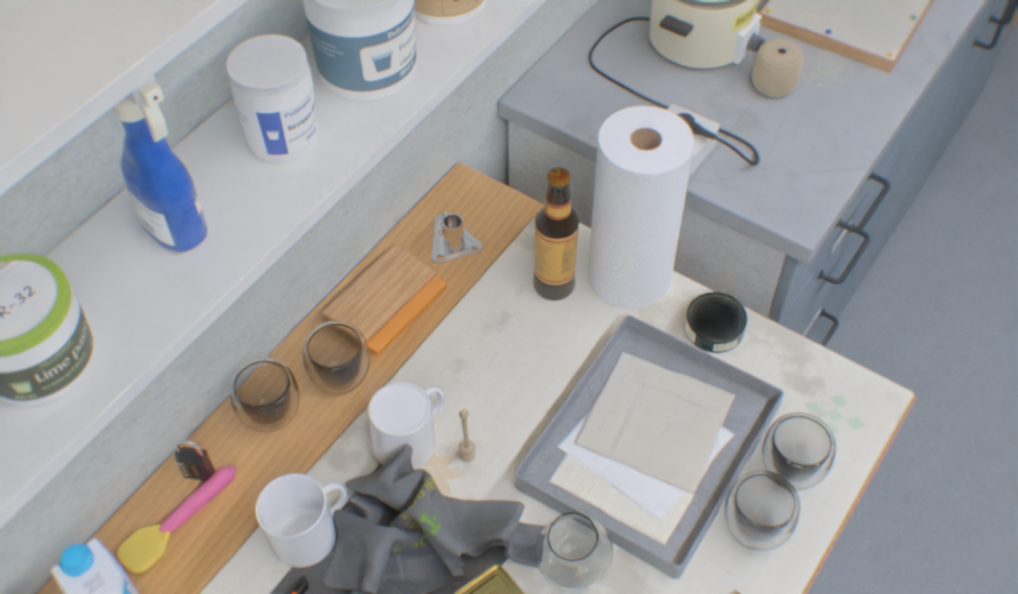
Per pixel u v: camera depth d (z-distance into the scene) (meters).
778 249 1.701
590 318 1.642
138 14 0.913
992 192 2.925
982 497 2.411
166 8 0.917
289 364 1.605
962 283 2.751
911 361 2.620
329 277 1.669
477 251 1.719
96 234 1.172
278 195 1.200
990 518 2.382
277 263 1.535
